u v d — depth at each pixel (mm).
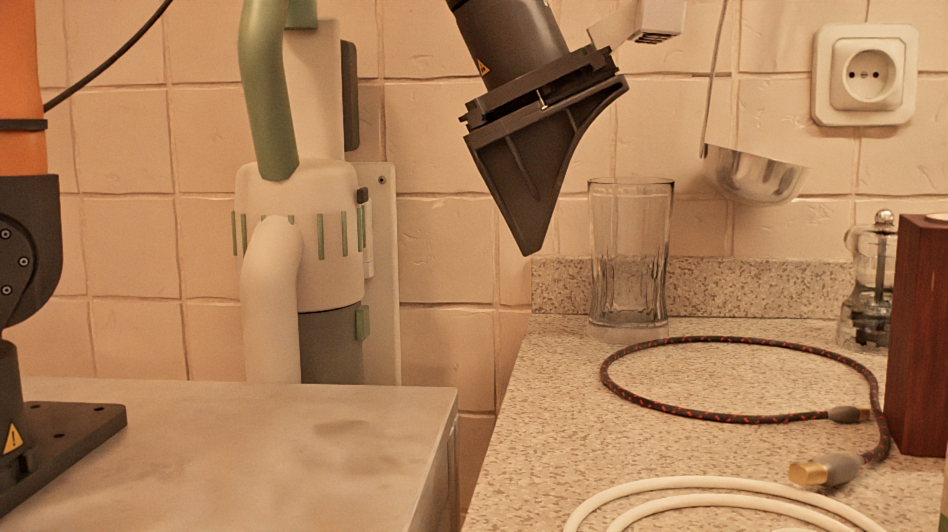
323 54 654
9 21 342
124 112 755
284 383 534
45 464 385
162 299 784
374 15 707
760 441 430
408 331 753
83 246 786
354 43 714
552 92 502
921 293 391
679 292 691
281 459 415
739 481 374
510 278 730
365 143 728
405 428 456
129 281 783
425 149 721
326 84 658
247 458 417
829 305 675
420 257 739
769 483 369
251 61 562
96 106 757
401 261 742
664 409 472
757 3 661
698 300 690
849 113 656
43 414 451
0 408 359
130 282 783
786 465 400
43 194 351
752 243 695
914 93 648
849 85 660
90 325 800
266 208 608
